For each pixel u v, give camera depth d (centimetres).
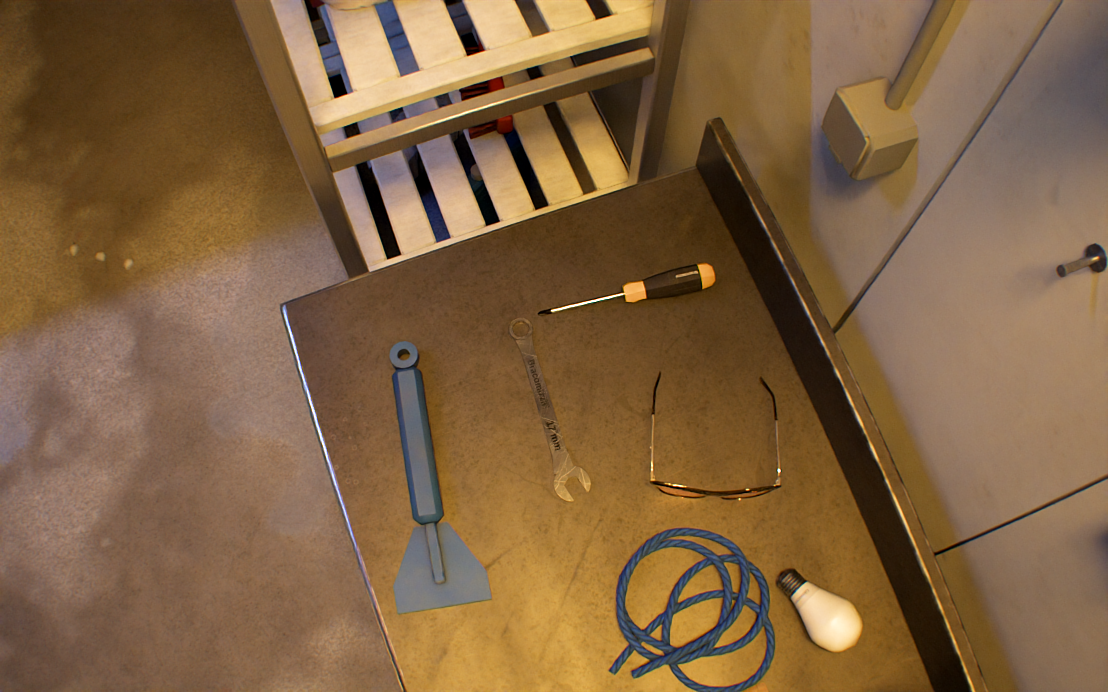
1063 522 74.8
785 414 104.6
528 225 112.8
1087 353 65.3
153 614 182.7
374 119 151.3
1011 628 88.9
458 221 144.6
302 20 107.2
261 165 220.0
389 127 104.9
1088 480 69.5
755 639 95.9
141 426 197.1
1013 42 61.4
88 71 232.1
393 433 103.9
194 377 201.2
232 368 201.9
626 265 111.0
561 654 95.6
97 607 182.8
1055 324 68.6
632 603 97.4
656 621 95.9
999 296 75.5
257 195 217.1
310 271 210.0
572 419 104.5
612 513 100.8
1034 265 69.0
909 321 93.3
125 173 220.0
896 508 90.8
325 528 189.8
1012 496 82.7
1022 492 80.7
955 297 82.9
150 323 205.7
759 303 109.3
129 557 186.9
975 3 63.9
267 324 205.5
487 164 148.1
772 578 98.2
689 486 101.8
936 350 89.6
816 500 101.1
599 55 167.7
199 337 204.5
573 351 107.2
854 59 85.2
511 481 102.1
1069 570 75.5
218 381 200.9
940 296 85.5
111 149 222.7
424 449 100.8
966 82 69.3
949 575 100.7
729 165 104.7
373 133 104.6
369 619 183.4
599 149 149.1
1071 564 74.9
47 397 199.3
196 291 208.4
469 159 195.5
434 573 97.5
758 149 115.9
